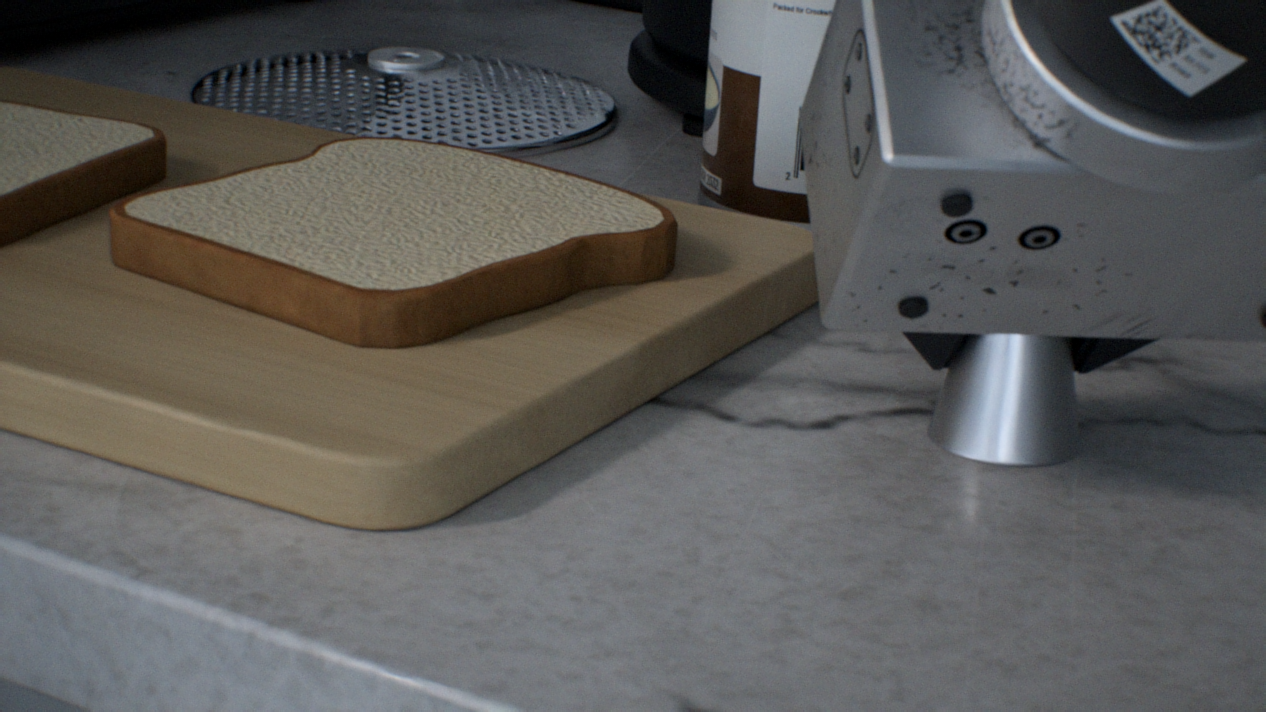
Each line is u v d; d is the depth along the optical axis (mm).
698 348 607
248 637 468
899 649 474
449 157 673
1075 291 515
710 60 733
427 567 496
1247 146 467
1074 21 462
